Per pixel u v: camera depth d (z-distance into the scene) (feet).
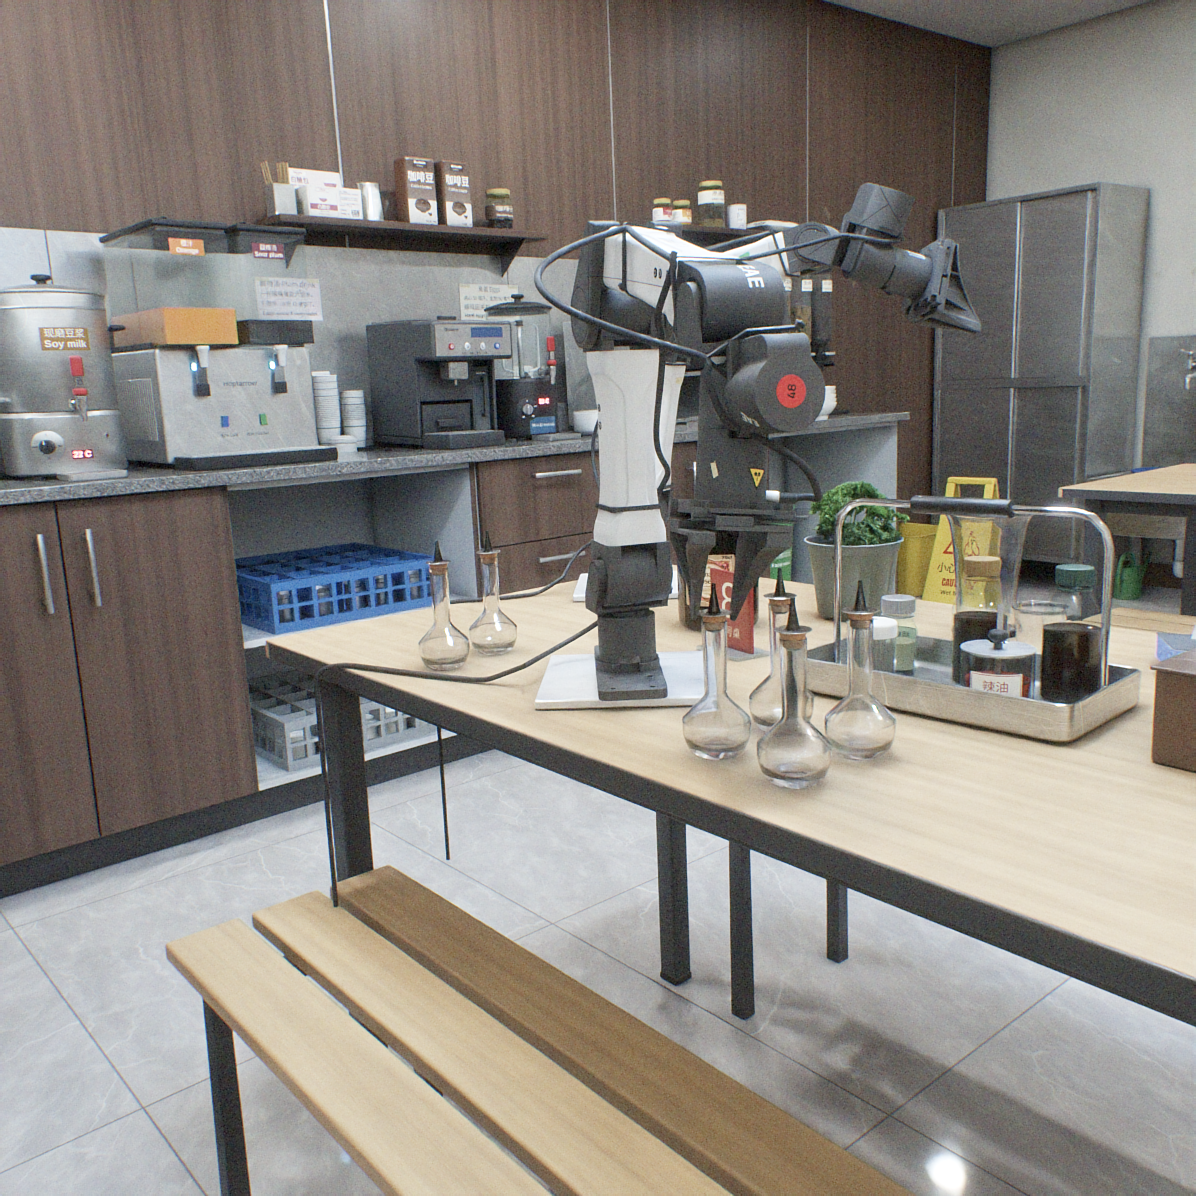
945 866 2.390
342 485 11.242
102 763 8.133
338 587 9.505
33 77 9.130
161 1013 6.458
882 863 2.422
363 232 10.894
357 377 11.259
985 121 18.008
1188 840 2.479
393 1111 3.246
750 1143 3.049
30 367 8.065
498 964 4.024
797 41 14.929
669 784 2.932
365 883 4.728
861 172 16.137
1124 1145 5.075
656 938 7.037
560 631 4.776
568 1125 3.150
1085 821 2.597
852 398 16.648
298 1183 5.037
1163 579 17.030
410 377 10.394
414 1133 3.147
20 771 7.782
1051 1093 5.437
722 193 13.716
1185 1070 5.584
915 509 3.568
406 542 11.038
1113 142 16.663
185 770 8.540
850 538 4.608
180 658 8.409
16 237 9.148
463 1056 3.489
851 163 15.966
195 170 10.027
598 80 12.843
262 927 4.435
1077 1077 5.550
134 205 9.729
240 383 9.105
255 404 9.208
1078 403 16.232
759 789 2.869
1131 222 16.141
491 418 11.010
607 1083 3.335
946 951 6.754
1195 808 2.650
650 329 3.537
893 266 4.783
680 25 13.555
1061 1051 5.758
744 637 4.198
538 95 12.328
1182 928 2.103
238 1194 4.231
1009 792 2.786
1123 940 2.066
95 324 8.312
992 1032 5.934
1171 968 1.972
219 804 9.027
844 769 2.988
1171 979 1.968
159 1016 6.428
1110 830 2.543
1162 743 2.920
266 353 9.218
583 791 9.588
